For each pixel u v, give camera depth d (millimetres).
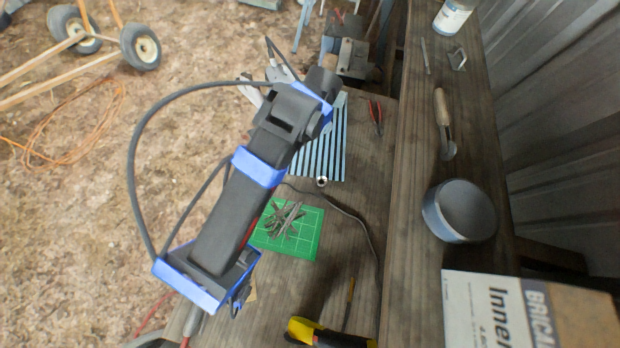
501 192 366
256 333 573
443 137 382
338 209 730
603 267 356
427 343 265
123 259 1333
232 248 237
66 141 1634
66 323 1179
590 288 380
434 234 325
